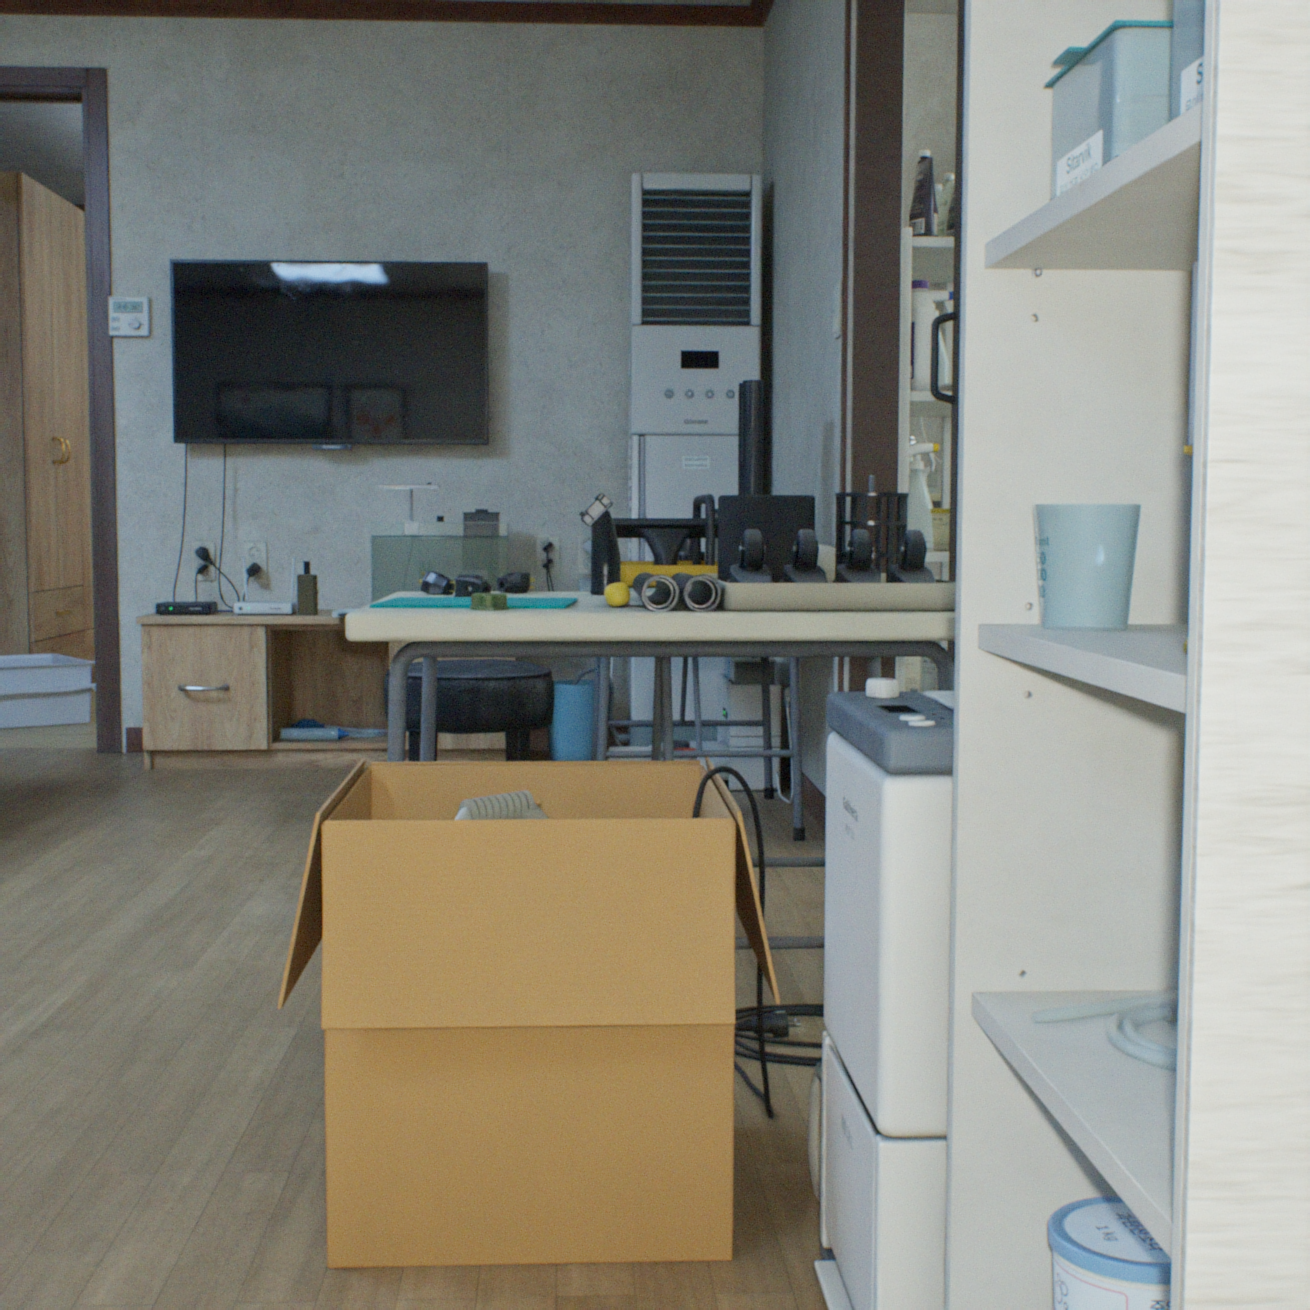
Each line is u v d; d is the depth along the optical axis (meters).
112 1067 2.348
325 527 5.481
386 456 5.473
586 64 5.409
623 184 5.444
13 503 6.651
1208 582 0.785
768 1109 2.091
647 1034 1.719
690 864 1.693
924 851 1.335
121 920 3.206
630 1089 1.722
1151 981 1.298
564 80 5.409
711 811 1.933
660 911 1.686
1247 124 0.770
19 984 2.765
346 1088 1.708
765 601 2.153
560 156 5.427
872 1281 1.385
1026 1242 1.309
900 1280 1.361
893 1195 1.356
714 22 5.408
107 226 5.363
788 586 2.153
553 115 5.416
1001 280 1.251
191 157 5.371
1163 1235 0.876
